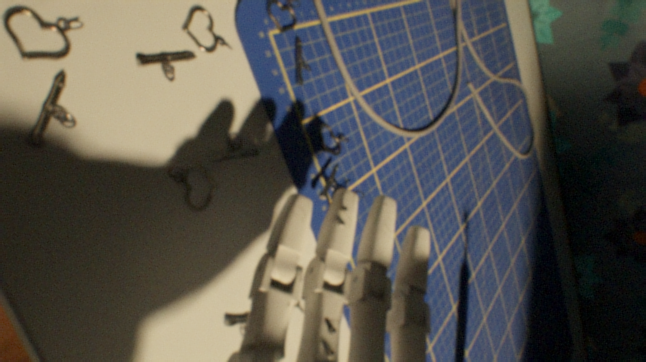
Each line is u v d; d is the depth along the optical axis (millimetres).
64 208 142
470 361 371
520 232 500
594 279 697
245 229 200
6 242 129
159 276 166
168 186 172
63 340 139
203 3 190
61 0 146
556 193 658
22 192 133
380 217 176
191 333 175
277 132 216
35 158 137
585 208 665
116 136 157
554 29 602
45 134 140
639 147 589
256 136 209
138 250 161
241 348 127
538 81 624
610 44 567
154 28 172
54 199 140
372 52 287
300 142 228
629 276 660
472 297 383
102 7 156
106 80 156
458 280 363
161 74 173
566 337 638
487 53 458
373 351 144
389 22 307
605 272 681
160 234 168
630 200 621
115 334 152
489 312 411
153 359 162
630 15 541
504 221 460
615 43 563
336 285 153
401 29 319
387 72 299
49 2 143
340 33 261
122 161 158
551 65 621
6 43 133
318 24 246
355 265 256
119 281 154
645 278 646
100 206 151
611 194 634
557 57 612
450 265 353
